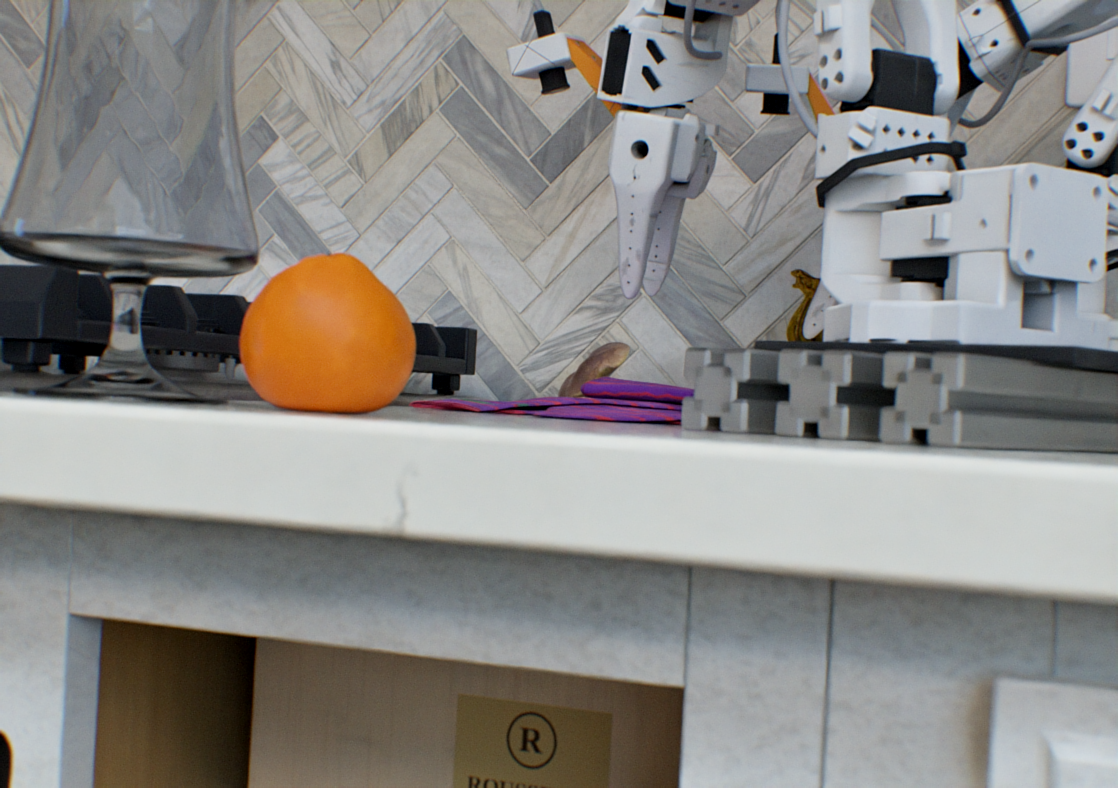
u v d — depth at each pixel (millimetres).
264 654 614
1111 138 814
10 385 625
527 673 575
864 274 694
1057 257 612
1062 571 373
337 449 443
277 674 612
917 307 612
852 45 677
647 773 557
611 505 413
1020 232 600
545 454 420
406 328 523
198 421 460
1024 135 1002
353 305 508
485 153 1136
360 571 486
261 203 1203
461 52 1145
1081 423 571
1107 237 831
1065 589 372
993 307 606
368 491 439
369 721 597
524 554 466
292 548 494
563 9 1117
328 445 444
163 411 466
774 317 1057
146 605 513
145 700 605
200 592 506
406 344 522
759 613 440
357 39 1176
